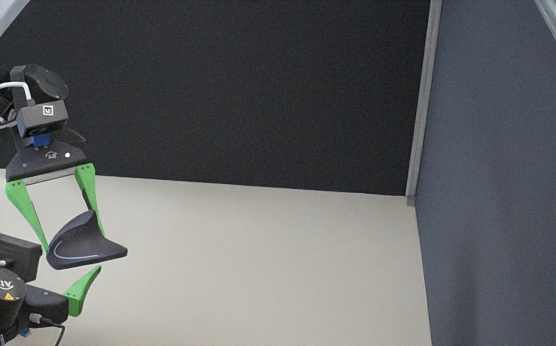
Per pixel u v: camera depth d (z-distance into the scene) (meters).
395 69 1.880
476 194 1.313
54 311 1.137
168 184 2.042
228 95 1.935
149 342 1.600
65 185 2.020
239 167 2.027
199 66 1.904
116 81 1.933
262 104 1.942
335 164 2.008
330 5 1.816
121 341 1.598
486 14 1.313
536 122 0.990
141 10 1.845
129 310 1.671
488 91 1.270
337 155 1.996
